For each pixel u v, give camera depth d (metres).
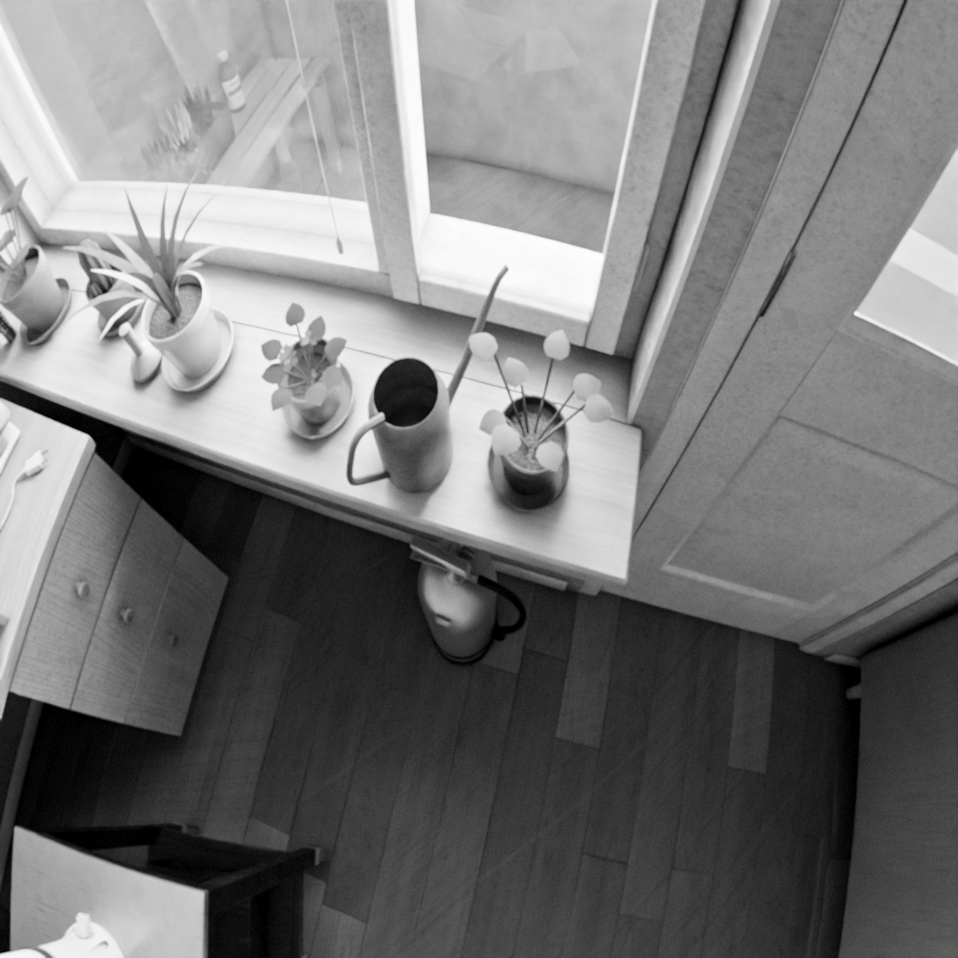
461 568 0.995
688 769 1.289
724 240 0.500
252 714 1.334
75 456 0.794
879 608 1.051
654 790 1.272
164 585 1.116
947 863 0.718
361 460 0.768
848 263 0.477
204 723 1.316
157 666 1.117
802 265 0.504
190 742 1.293
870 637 1.183
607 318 0.740
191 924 0.593
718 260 0.522
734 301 0.559
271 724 1.326
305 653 1.403
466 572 0.995
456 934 1.139
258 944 0.897
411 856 1.212
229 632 1.416
